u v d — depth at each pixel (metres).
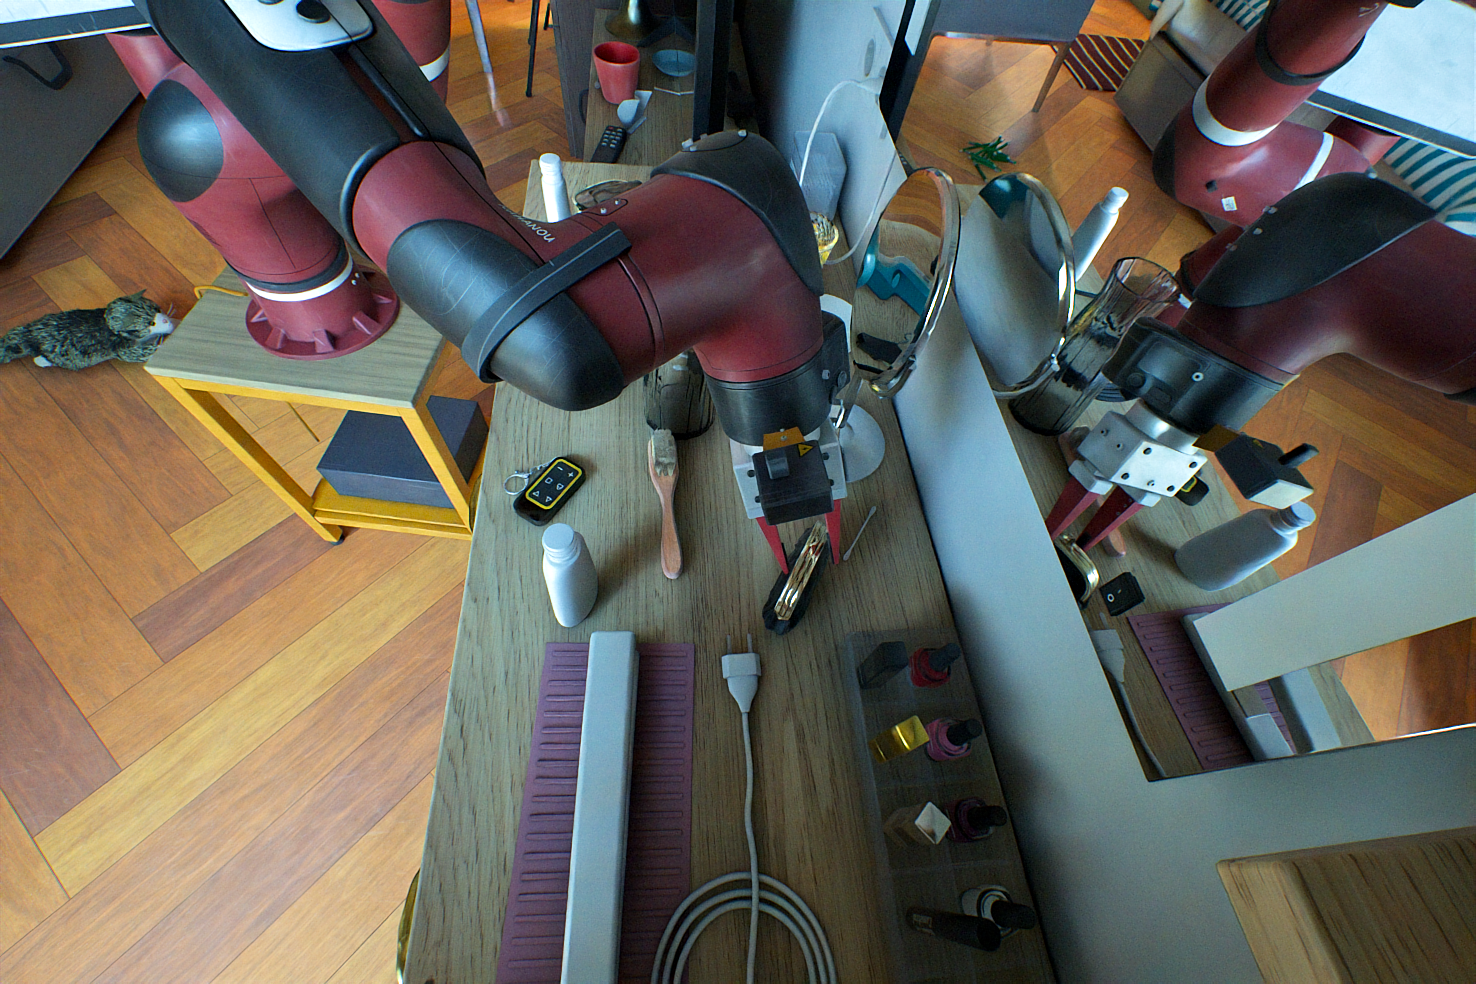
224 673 1.174
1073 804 0.432
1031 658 0.477
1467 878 0.159
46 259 1.664
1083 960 0.425
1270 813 0.292
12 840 1.004
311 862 1.036
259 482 1.392
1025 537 0.482
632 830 0.465
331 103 0.257
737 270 0.313
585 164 0.917
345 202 0.267
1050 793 0.457
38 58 1.697
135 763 1.080
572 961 0.384
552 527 0.447
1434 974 0.146
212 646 1.197
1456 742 0.223
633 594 0.567
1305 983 0.150
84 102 1.832
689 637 0.552
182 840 1.031
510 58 2.523
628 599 0.564
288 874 1.023
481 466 1.313
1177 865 0.345
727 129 1.463
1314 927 0.149
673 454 0.622
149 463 1.384
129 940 0.957
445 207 0.260
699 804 0.482
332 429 1.488
